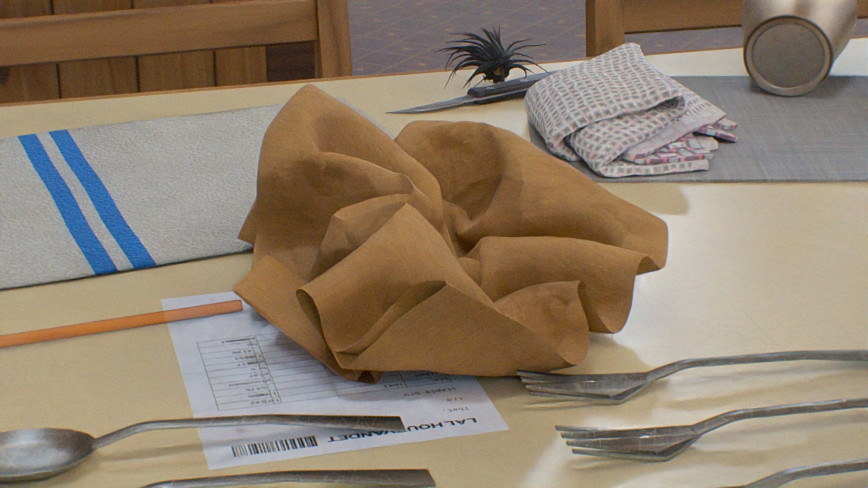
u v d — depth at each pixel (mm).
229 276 839
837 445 666
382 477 635
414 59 4126
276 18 1589
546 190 794
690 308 796
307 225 795
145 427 656
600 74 1027
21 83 2958
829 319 782
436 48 4226
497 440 672
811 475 624
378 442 671
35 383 725
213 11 1570
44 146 1017
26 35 1525
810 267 843
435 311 681
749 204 932
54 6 2924
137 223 897
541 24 4456
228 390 717
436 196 815
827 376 725
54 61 1539
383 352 692
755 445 667
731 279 830
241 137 1038
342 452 664
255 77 3068
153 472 650
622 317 760
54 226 894
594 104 990
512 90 1126
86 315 794
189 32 1568
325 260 758
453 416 692
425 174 812
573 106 997
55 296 816
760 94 1131
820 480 640
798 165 989
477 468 651
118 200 932
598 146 974
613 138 974
